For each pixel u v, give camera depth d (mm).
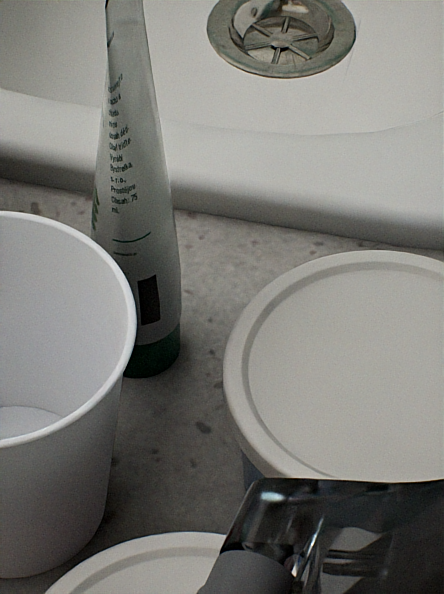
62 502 452
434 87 789
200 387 526
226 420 518
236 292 551
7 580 481
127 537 491
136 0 436
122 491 501
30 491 438
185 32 820
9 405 511
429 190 562
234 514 496
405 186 563
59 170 574
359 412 454
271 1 841
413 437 448
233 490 502
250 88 795
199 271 557
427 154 573
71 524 467
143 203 465
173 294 506
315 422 451
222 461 509
